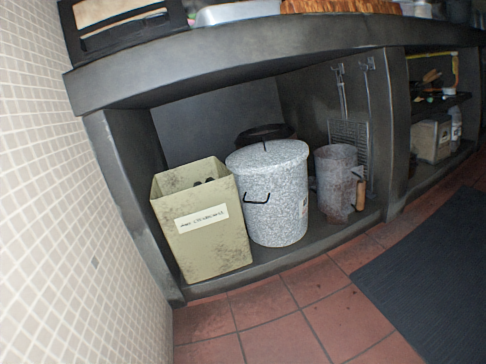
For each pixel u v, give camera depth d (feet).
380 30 1.319
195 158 4.382
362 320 1.214
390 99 1.631
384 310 1.178
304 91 3.222
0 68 0.649
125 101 1.482
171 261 2.041
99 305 0.911
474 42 1.418
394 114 1.668
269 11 1.335
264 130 4.141
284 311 1.636
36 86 0.920
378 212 2.079
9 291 0.461
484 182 1.563
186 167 2.518
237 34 1.265
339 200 2.044
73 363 0.546
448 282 0.989
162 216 1.782
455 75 2.218
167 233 1.833
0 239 0.509
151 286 1.732
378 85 1.726
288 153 1.914
